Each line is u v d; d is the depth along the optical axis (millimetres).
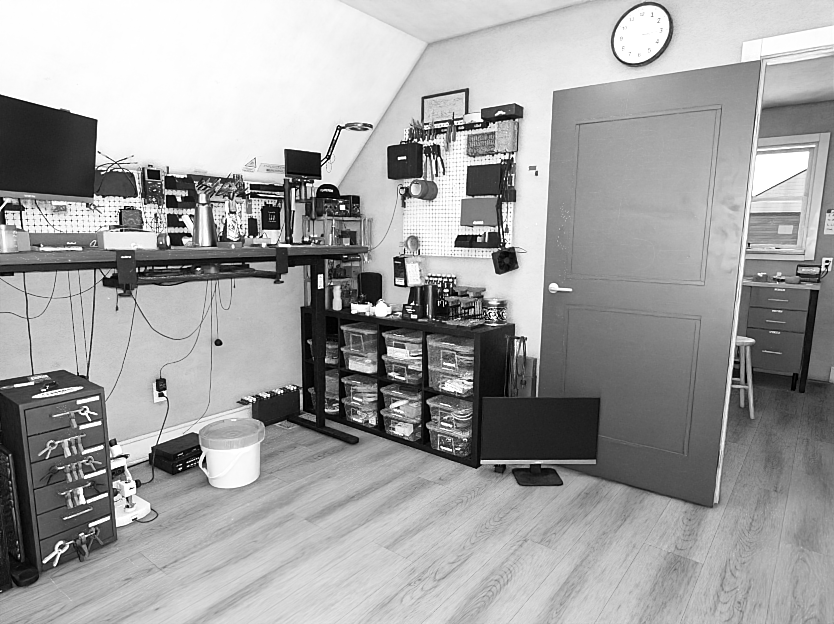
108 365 2752
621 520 2375
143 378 2904
